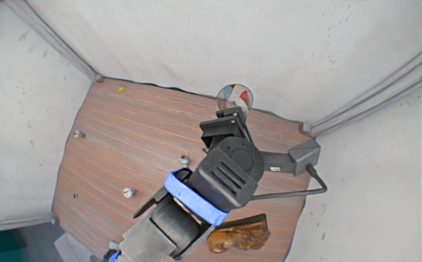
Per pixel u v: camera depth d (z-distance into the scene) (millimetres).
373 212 171
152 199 151
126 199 498
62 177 527
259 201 478
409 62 103
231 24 250
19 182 299
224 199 115
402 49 101
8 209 217
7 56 181
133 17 278
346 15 133
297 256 352
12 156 273
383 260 84
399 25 76
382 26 101
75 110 604
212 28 278
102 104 621
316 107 415
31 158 372
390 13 73
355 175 269
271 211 464
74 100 578
